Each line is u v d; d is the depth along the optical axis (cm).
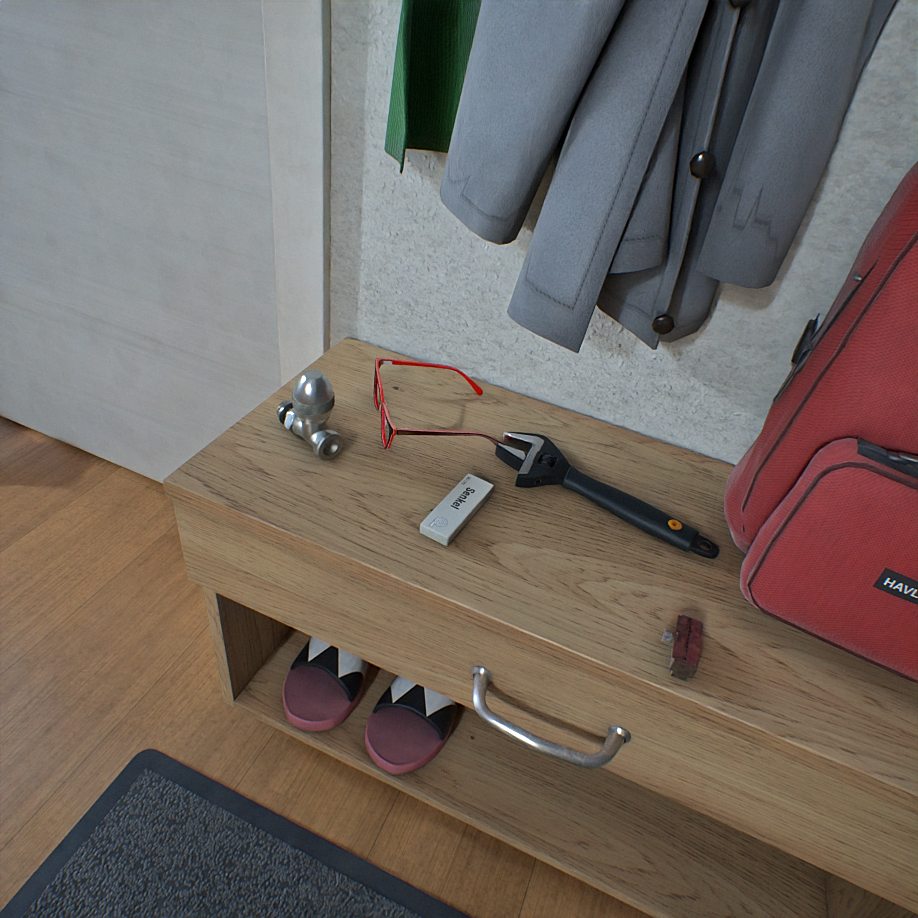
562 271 51.0
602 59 45.1
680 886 77.0
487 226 55.5
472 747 86.8
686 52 41.8
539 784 84.1
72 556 109.4
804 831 54.1
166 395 109.5
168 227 89.7
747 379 70.5
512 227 55.5
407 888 77.9
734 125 48.5
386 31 65.1
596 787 84.8
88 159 88.5
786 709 50.5
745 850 81.2
